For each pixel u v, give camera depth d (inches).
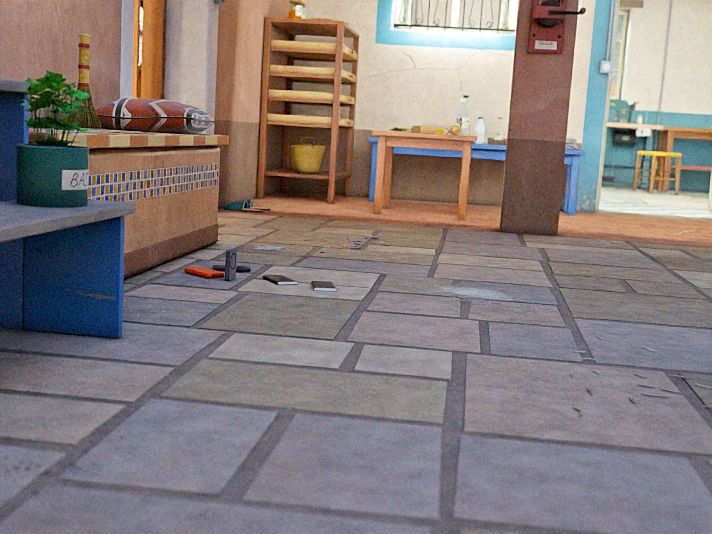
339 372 73.98
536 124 190.87
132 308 93.76
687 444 61.14
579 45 260.31
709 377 79.78
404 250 154.00
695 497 51.89
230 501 47.82
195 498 47.93
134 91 193.28
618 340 92.85
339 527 45.12
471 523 46.93
